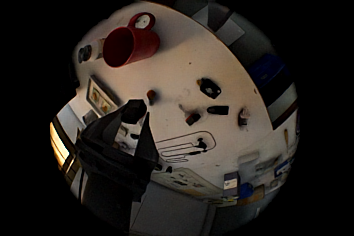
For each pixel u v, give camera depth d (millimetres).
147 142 103
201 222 690
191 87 236
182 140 351
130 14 127
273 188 397
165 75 232
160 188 737
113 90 297
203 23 596
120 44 156
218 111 240
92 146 76
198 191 668
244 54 677
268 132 236
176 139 356
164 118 313
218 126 280
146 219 487
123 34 134
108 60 141
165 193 733
